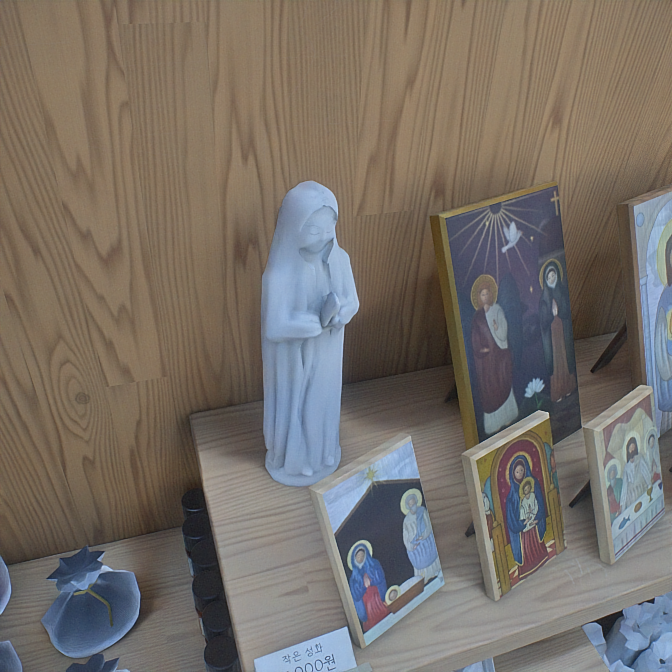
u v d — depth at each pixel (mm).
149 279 398
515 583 362
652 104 445
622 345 570
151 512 529
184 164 361
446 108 394
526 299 418
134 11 306
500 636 344
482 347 401
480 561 357
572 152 447
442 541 393
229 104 349
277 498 414
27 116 318
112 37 310
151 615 481
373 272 453
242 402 487
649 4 396
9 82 306
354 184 405
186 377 455
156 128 344
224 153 365
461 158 420
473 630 346
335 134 381
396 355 512
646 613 962
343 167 396
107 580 440
